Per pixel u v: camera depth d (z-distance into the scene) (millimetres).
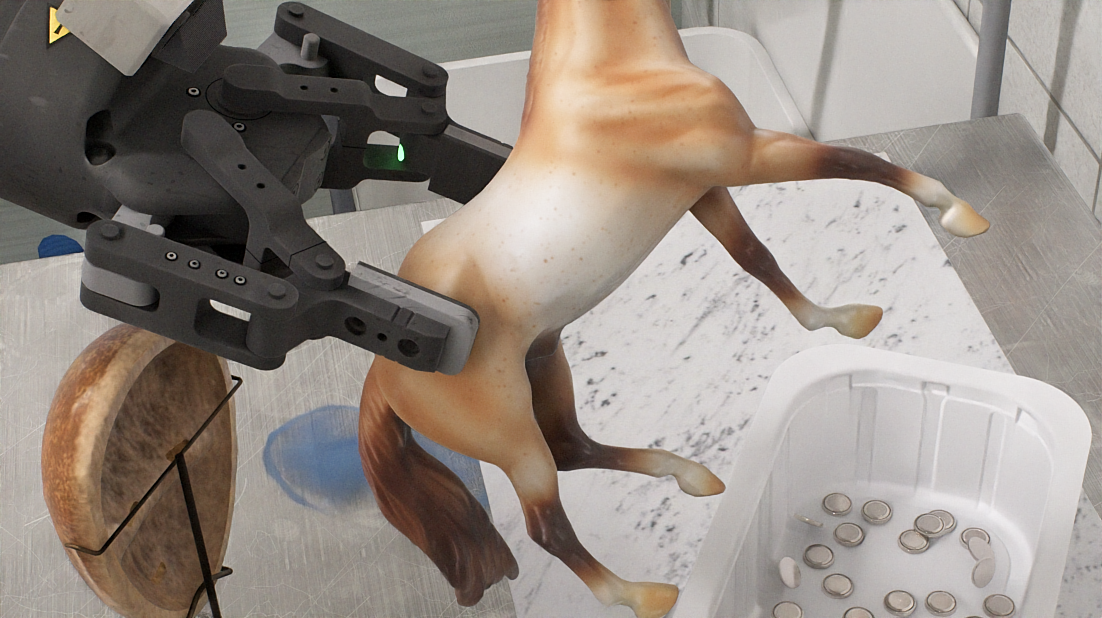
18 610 754
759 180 549
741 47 1704
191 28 535
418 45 2023
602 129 539
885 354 754
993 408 740
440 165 590
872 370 749
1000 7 1041
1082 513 769
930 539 759
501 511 783
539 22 549
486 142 586
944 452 762
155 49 499
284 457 815
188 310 518
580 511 781
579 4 543
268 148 558
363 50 602
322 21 608
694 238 919
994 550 753
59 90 534
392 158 599
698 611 655
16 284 915
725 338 861
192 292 513
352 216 946
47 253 1954
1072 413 723
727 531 684
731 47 1712
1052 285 882
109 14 491
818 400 751
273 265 545
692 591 662
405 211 947
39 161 542
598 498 787
